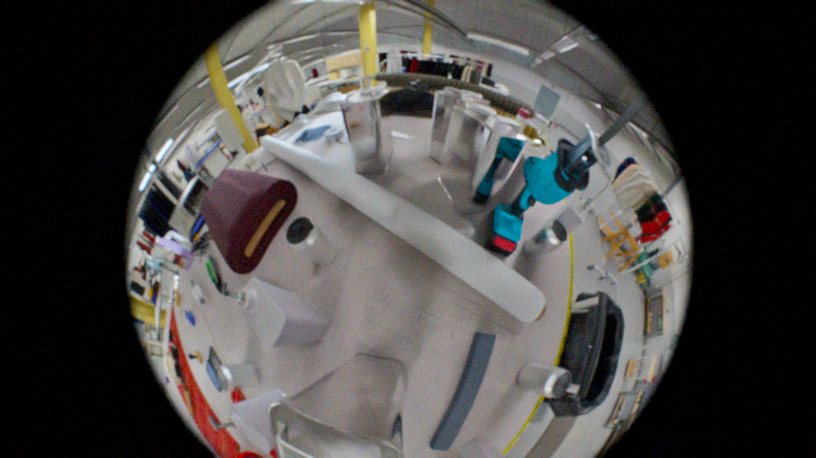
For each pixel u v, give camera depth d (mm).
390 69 1911
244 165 560
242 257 272
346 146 558
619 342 166
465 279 302
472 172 299
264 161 566
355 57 2324
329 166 386
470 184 323
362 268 348
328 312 304
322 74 8306
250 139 1228
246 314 145
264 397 145
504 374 249
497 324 300
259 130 1413
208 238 365
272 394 172
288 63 721
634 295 1009
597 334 164
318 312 278
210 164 1684
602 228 1521
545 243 295
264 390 191
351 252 363
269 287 193
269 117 2335
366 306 314
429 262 358
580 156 103
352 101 267
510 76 4808
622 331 174
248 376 170
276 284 319
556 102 4361
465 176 328
